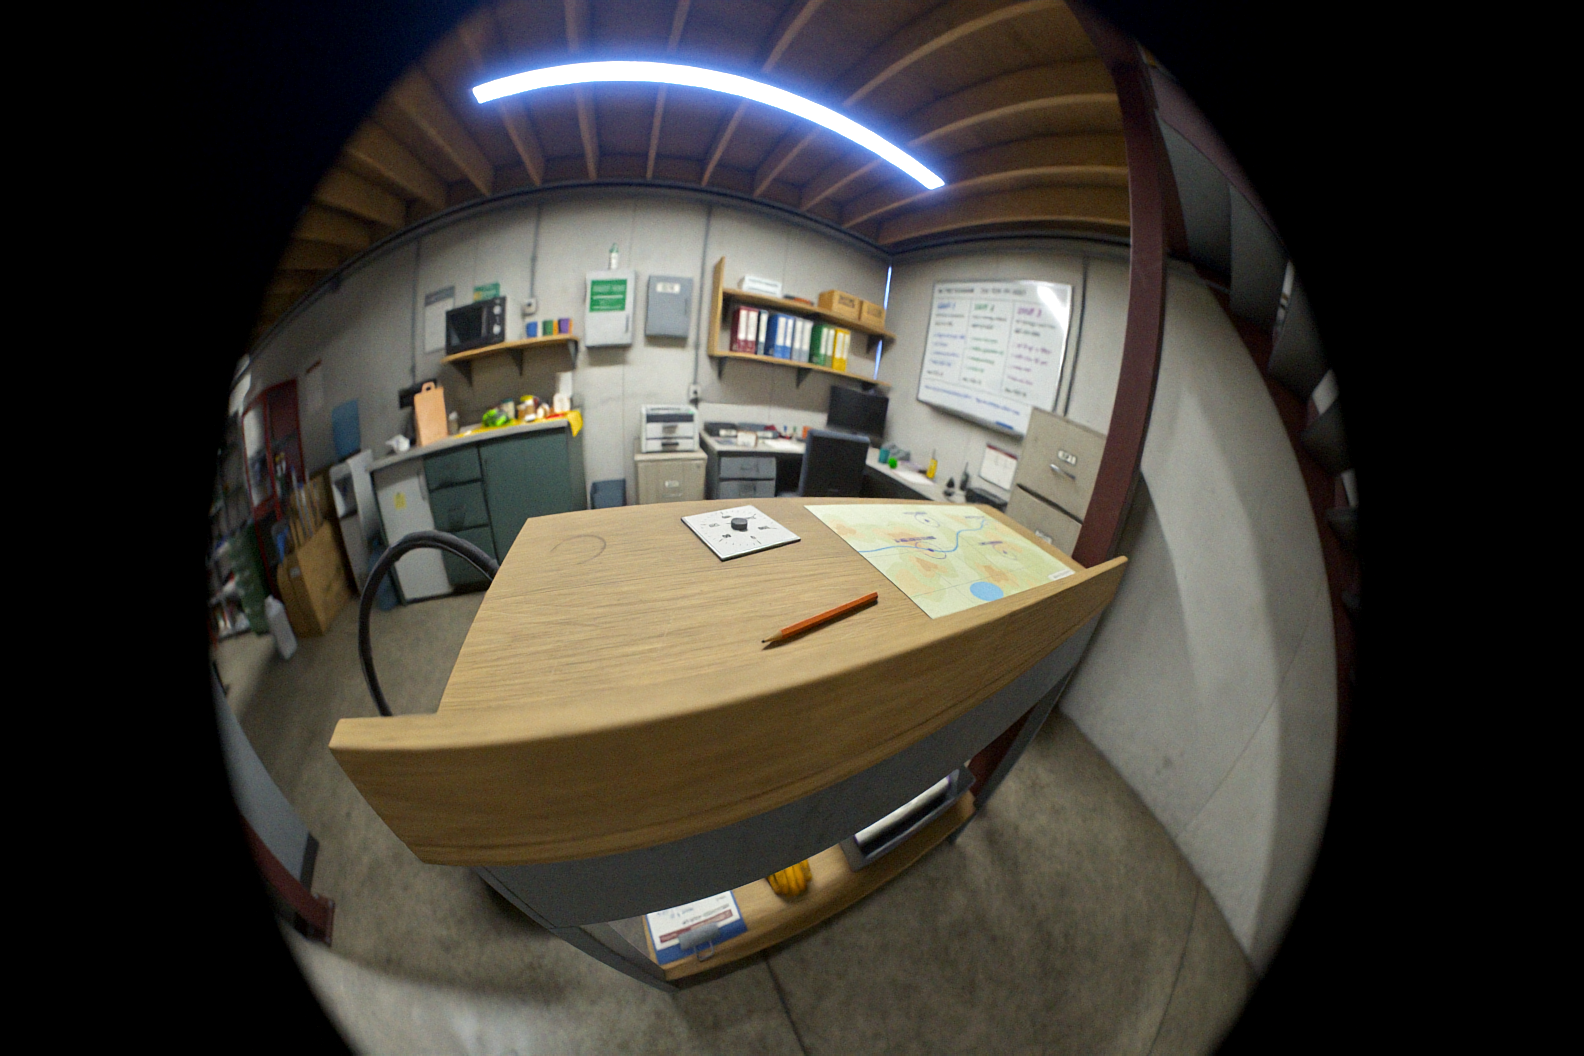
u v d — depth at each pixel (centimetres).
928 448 245.7
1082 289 104.8
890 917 81.8
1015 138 66.3
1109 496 58.6
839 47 49.6
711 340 209.3
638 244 165.5
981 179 96.1
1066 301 117.1
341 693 72.7
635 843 15.6
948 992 60.4
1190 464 75.8
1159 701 99.0
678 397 231.1
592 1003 49.2
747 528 46.3
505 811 10.8
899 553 47.8
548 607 27.7
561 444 161.2
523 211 114.0
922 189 129.6
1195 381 62.1
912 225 183.9
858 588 38.3
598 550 37.3
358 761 5.8
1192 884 50.9
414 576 139.6
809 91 80.2
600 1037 42.4
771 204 183.6
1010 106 42.6
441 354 128.8
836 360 241.4
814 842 28.4
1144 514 105.4
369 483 117.7
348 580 121.1
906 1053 47.4
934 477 231.4
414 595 143.4
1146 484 101.8
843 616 33.4
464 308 107.6
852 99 70.8
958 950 70.7
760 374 248.7
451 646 131.2
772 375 253.0
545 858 13.3
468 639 22.0
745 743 15.2
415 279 87.9
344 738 5.5
